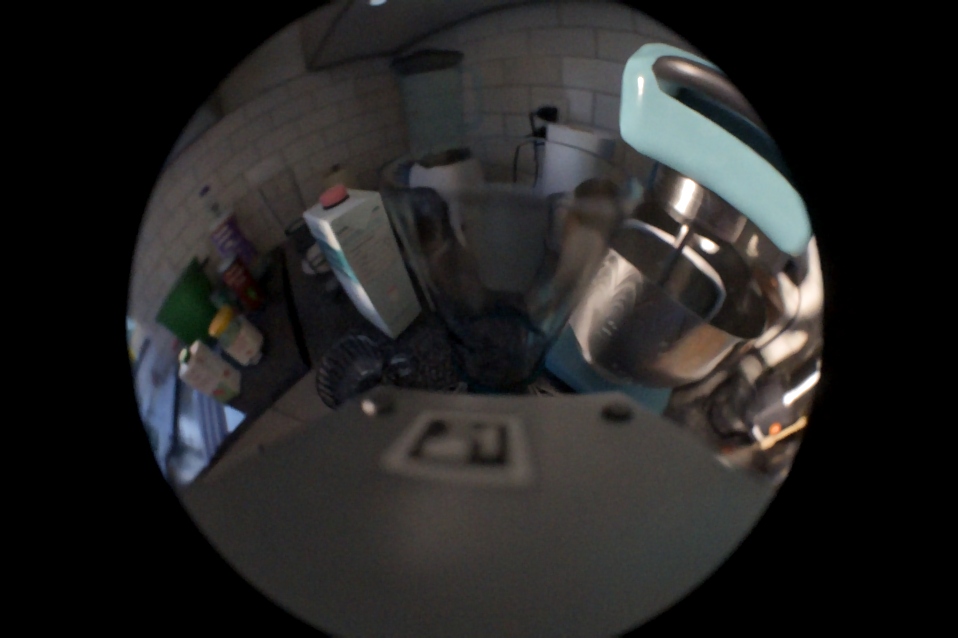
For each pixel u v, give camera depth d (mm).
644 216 198
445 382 261
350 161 597
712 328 68
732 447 136
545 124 350
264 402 250
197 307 277
